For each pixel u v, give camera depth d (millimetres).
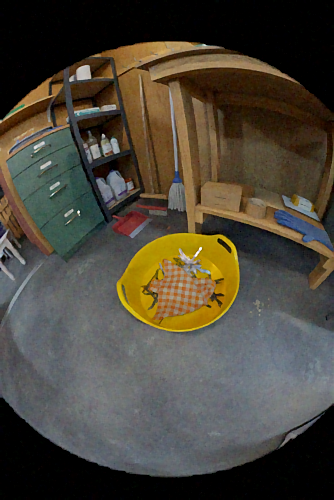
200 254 655
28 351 353
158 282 590
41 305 585
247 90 179
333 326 239
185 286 538
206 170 831
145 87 388
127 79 303
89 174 726
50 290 661
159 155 905
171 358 388
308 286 432
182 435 160
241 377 293
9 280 855
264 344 349
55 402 185
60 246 715
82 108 484
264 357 316
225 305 430
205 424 187
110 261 745
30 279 775
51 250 952
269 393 208
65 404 201
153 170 1052
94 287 636
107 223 1061
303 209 448
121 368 370
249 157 591
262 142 462
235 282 434
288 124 250
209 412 224
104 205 953
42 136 267
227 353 367
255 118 357
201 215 553
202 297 490
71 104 254
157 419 222
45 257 929
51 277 741
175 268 603
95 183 802
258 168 610
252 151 548
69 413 167
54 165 441
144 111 559
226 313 467
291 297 432
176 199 911
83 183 699
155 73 108
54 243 668
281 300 439
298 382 178
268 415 132
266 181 639
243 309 461
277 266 552
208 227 817
